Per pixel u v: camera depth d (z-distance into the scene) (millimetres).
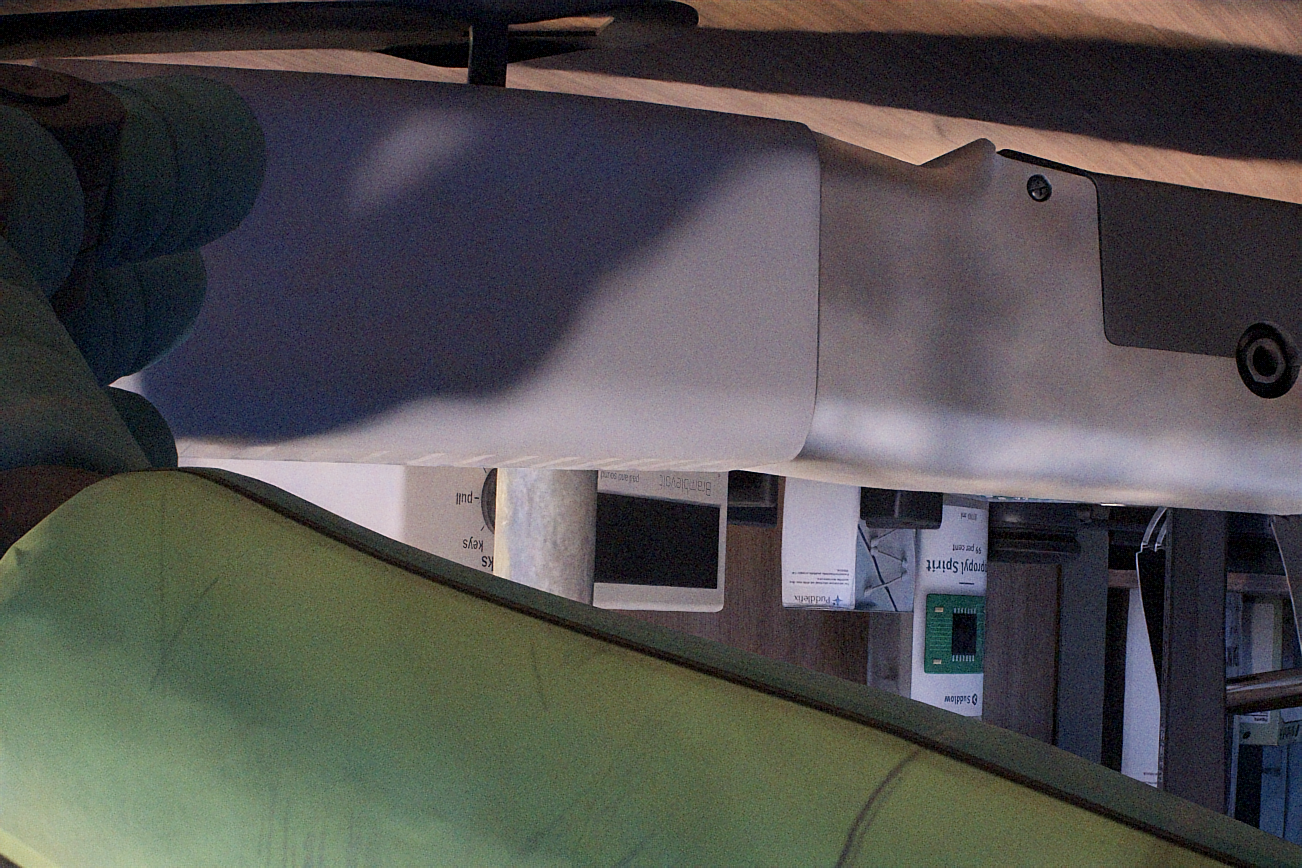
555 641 64
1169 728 904
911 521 842
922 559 1094
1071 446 232
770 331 218
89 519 66
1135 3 242
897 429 225
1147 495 246
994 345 227
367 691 62
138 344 148
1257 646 1740
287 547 66
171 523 66
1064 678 1493
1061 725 1494
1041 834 59
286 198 199
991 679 1381
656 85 294
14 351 80
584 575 427
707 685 63
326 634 63
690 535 685
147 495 67
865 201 222
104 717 62
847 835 58
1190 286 236
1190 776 904
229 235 197
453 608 65
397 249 203
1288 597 1722
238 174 128
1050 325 230
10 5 249
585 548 427
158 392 196
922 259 224
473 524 573
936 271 225
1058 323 230
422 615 64
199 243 130
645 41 239
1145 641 1511
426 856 59
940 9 250
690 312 214
